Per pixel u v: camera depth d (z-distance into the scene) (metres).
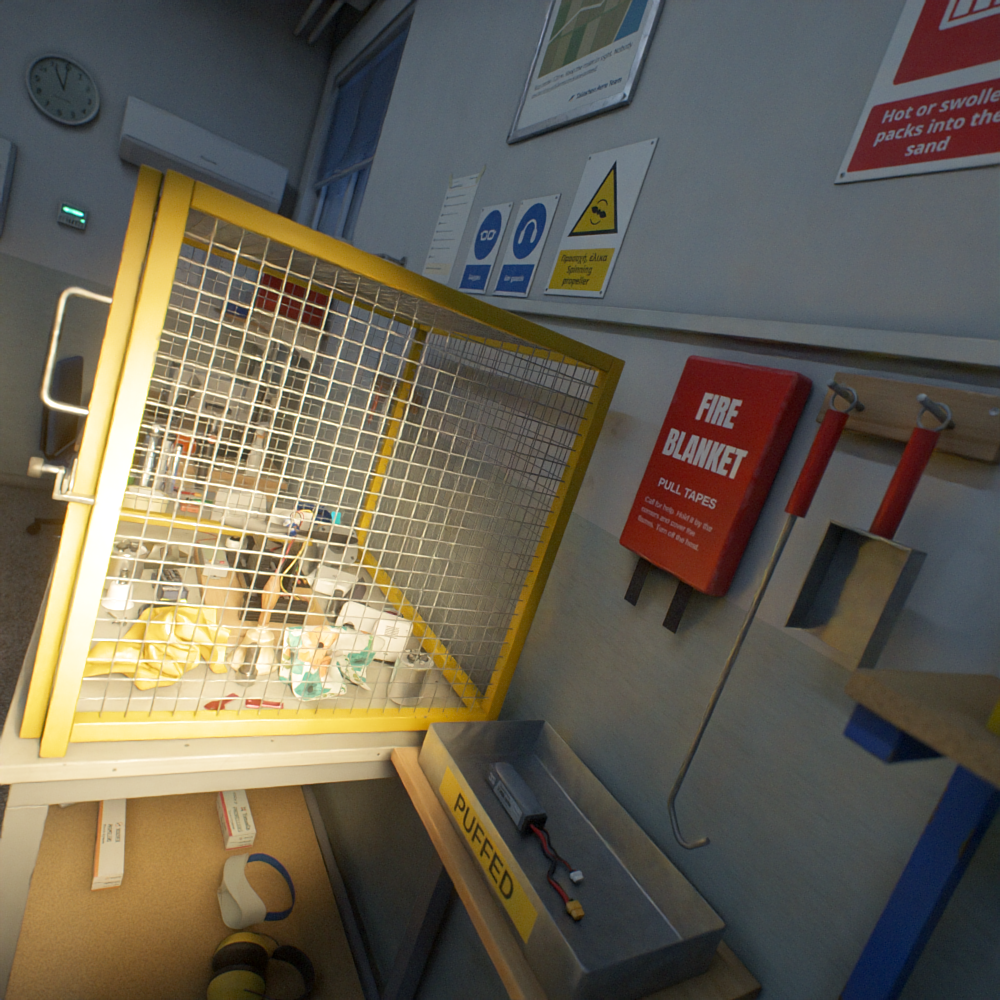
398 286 0.731
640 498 0.881
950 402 0.595
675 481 0.834
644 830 0.824
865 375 0.689
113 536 0.667
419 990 1.185
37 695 0.704
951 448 0.587
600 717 0.926
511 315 0.815
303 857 1.482
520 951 0.603
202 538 1.466
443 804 0.762
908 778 0.586
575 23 1.350
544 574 0.985
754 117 0.889
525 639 1.009
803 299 0.771
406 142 2.185
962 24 0.668
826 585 0.635
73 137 3.187
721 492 0.769
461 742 0.863
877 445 0.665
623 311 1.026
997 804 0.502
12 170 3.101
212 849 1.422
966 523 0.585
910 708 0.351
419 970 1.138
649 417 0.954
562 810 0.831
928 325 0.644
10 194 3.138
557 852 0.750
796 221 0.800
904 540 0.626
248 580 1.190
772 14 0.896
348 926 1.366
